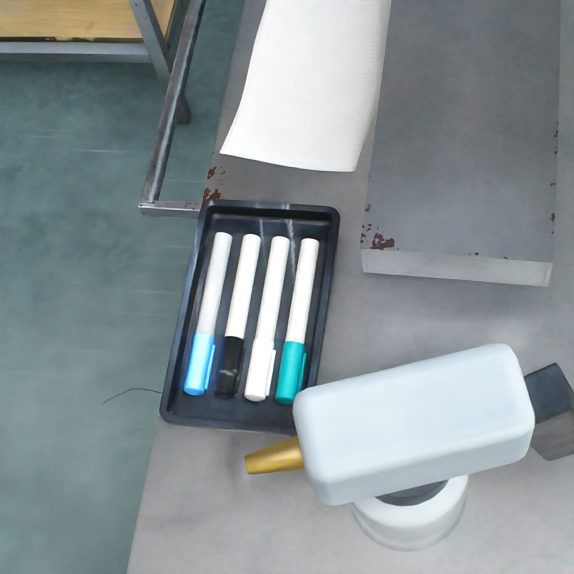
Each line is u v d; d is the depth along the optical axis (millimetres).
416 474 622
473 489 775
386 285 854
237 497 797
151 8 1657
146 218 1854
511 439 599
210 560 779
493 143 804
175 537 790
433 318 837
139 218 1856
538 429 641
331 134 921
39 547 1629
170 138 988
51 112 1983
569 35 934
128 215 1862
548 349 813
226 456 812
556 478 770
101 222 1863
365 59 950
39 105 1995
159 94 1965
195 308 863
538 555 748
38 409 1728
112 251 1835
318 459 600
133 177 1894
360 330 841
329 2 984
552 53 832
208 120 1925
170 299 1781
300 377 817
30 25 1794
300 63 958
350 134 918
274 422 814
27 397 1740
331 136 920
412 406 604
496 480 775
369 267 807
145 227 1847
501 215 777
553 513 759
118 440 1687
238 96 952
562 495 764
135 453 1674
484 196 785
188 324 855
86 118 1965
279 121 934
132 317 1776
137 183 1888
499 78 828
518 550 751
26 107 1997
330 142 917
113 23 1769
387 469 602
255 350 825
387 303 847
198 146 1903
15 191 1918
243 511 792
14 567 1620
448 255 770
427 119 820
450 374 609
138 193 1878
